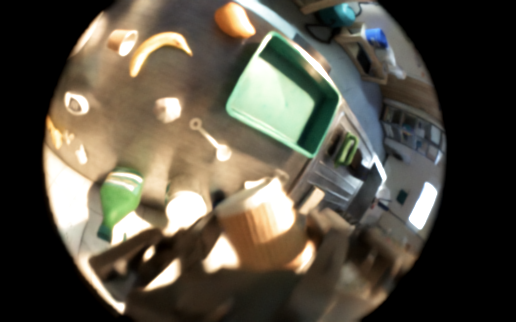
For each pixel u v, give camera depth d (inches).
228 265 2.13
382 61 43.72
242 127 16.72
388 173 107.28
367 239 2.12
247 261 3.70
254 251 3.56
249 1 37.29
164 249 2.79
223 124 15.91
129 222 11.97
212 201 18.69
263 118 17.00
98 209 10.03
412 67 31.96
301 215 26.83
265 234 3.60
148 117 12.96
